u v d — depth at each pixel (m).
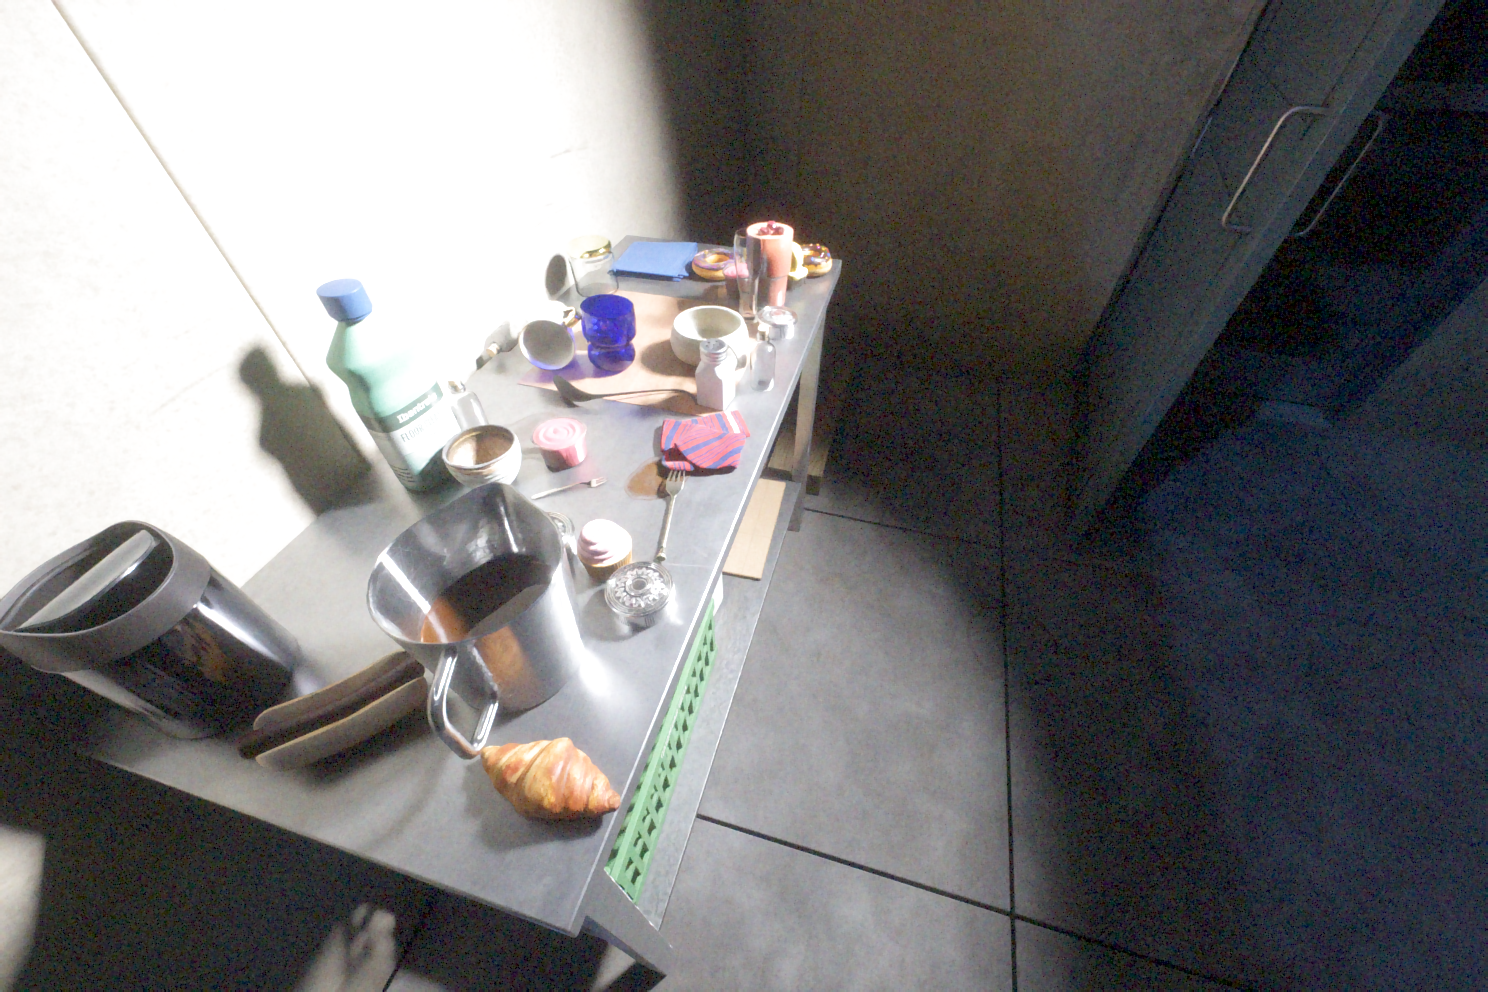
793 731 1.384
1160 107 1.684
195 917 0.679
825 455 1.940
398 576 0.495
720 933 1.112
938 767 1.327
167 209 0.517
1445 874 1.181
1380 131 0.978
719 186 1.891
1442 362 1.948
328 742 0.485
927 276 2.211
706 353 0.798
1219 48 1.566
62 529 0.493
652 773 0.895
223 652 0.492
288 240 0.623
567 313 0.946
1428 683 1.472
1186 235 1.536
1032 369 2.362
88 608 0.464
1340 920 1.127
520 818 0.476
